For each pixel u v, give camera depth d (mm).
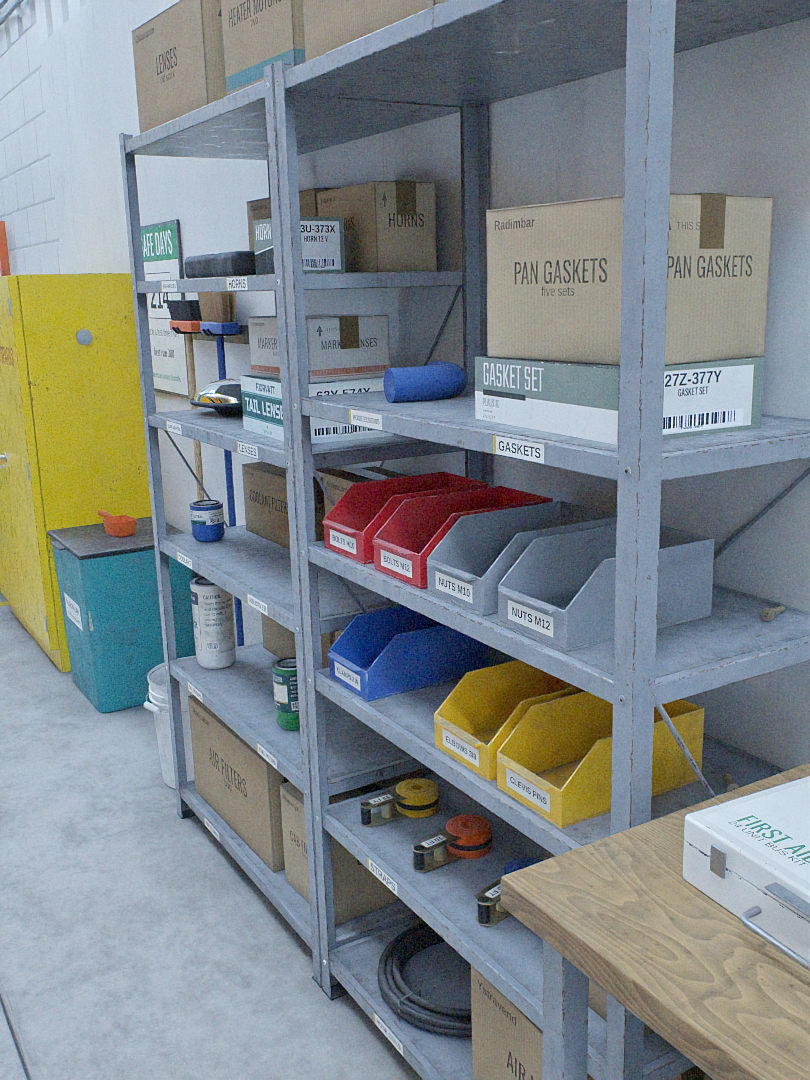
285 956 2561
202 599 3008
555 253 1485
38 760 3672
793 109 1560
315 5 1871
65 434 4331
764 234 1470
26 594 4760
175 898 2817
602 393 1410
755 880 1107
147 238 4114
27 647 4852
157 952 2589
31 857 3041
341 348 2317
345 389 2326
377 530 2001
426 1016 2123
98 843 3109
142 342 2937
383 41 1637
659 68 1181
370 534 1995
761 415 1655
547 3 1391
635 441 1279
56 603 4445
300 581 2212
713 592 1768
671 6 1173
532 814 1620
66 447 4343
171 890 2855
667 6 1170
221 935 2651
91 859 3022
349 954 2399
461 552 1826
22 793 3432
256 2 2133
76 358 4296
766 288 1494
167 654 3118
